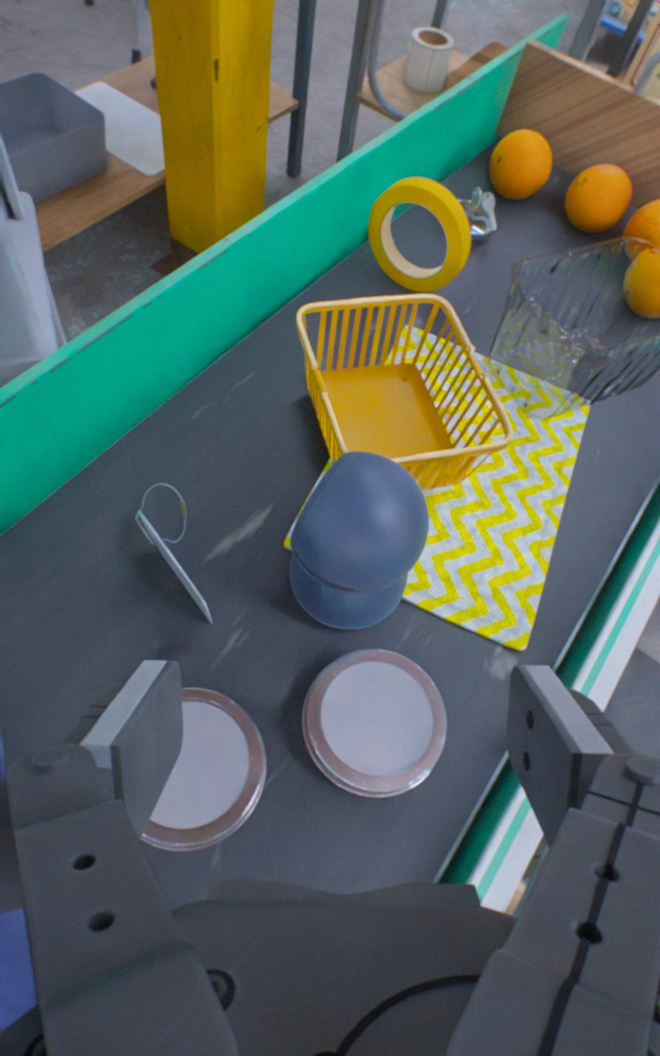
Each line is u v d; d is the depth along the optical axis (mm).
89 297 1714
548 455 591
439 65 1616
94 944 56
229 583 489
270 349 615
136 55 2282
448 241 617
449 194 598
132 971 51
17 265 871
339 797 424
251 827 408
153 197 1958
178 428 554
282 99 1893
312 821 414
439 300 554
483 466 574
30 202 1137
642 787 88
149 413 580
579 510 569
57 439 493
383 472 375
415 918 67
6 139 1597
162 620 468
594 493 581
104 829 72
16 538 484
